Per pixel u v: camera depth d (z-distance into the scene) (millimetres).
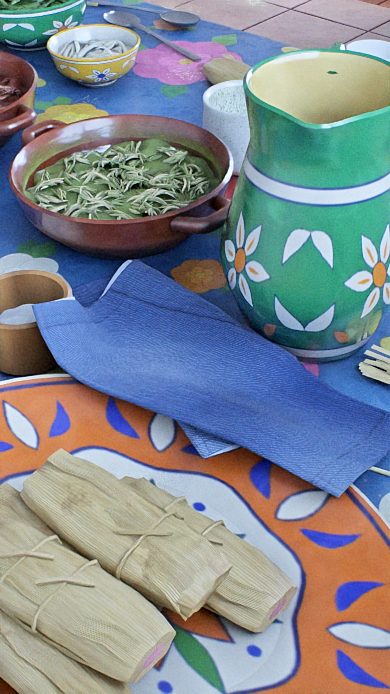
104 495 548
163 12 1274
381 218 642
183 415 614
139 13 1308
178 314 745
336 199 624
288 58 666
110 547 526
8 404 660
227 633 534
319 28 3283
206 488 614
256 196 648
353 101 679
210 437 608
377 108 667
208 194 797
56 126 915
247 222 660
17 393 666
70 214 823
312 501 589
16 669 483
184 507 578
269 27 3300
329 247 638
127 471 630
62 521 545
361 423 665
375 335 748
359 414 674
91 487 554
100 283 806
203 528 558
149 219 771
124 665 469
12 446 639
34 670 480
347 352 715
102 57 1097
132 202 835
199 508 605
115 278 788
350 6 3442
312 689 497
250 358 699
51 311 682
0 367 713
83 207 823
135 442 642
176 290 765
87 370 663
